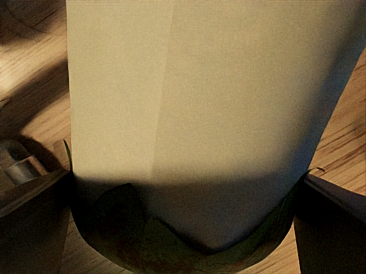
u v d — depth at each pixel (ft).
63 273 0.980
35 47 0.908
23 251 0.362
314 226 0.415
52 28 0.899
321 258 0.398
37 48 0.907
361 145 0.884
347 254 0.348
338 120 0.881
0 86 0.926
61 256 0.452
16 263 0.350
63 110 0.923
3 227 0.328
